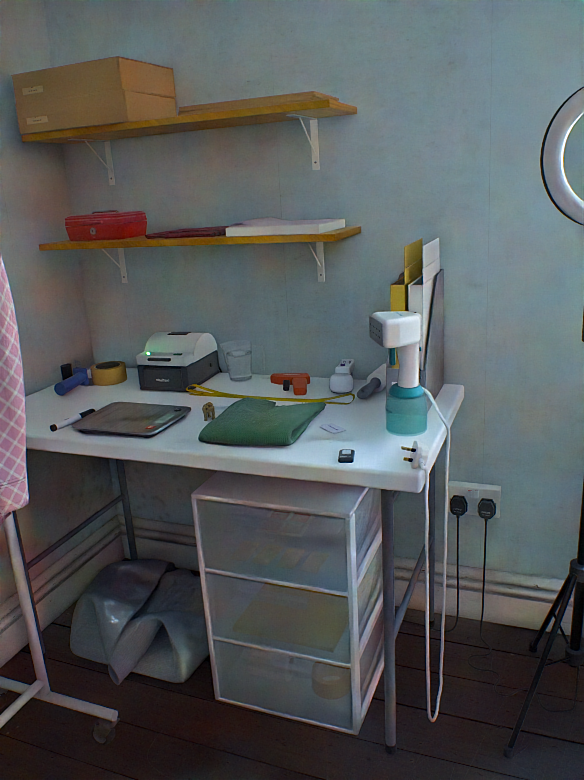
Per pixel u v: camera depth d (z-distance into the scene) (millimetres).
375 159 1730
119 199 2048
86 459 2264
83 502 2261
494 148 1617
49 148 2016
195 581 2071
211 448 1463
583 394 1710
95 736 1612
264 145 1829
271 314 1972
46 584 2090
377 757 1542
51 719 1715
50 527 2116
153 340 1942
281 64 1746
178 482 2290
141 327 2158
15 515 1807
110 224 2034
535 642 1813
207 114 1623
